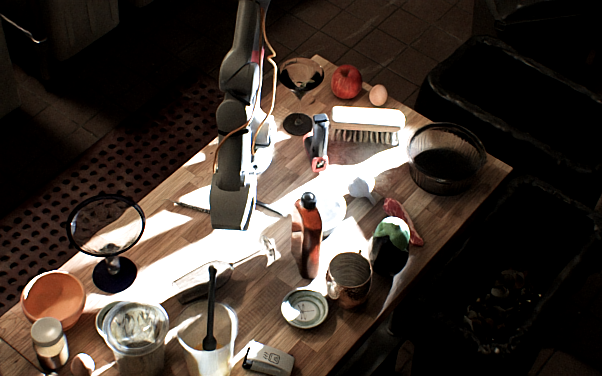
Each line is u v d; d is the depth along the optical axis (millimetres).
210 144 2378
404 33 4002
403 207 2267
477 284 2487
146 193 3415
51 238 3280
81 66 3811
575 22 3444
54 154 3528
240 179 2065
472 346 2164
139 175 3469
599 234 2363
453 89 2798
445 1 4138
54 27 3556
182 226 2221
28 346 2015
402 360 3058
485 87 2898
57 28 3560
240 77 2005
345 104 2479
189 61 3852
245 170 2082
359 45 3946
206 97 3726
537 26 3416
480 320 2416
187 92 3727
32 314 2034
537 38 3510
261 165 2322
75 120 3635
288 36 3963
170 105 3681
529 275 2543
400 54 3925
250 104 2020
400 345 2807
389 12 4078
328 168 2345
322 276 2151
